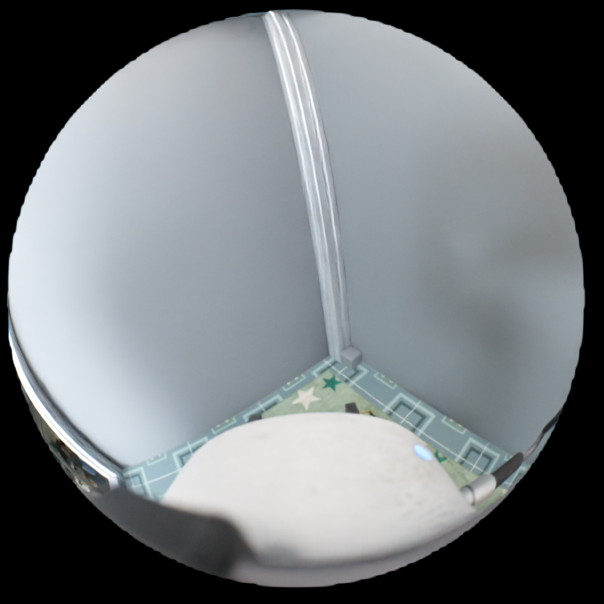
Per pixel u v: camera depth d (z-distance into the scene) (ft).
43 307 0.639
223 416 1.541
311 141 1.078
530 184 0.407
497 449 0.836
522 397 0.681
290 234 1.369
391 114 0.749
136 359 1.058
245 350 1.464
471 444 0.980
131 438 1.136
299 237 1.412
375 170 0.993
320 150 1.142
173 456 1.302
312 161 1.131
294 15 0.486
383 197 1.039
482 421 0.959
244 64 0.785
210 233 1.100
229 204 1.102
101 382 0.948
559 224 0.336
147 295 1.009
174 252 1.026
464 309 0.912
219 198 1.061
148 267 0.972
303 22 0.556
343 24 0.448
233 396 1.533
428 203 0.856
